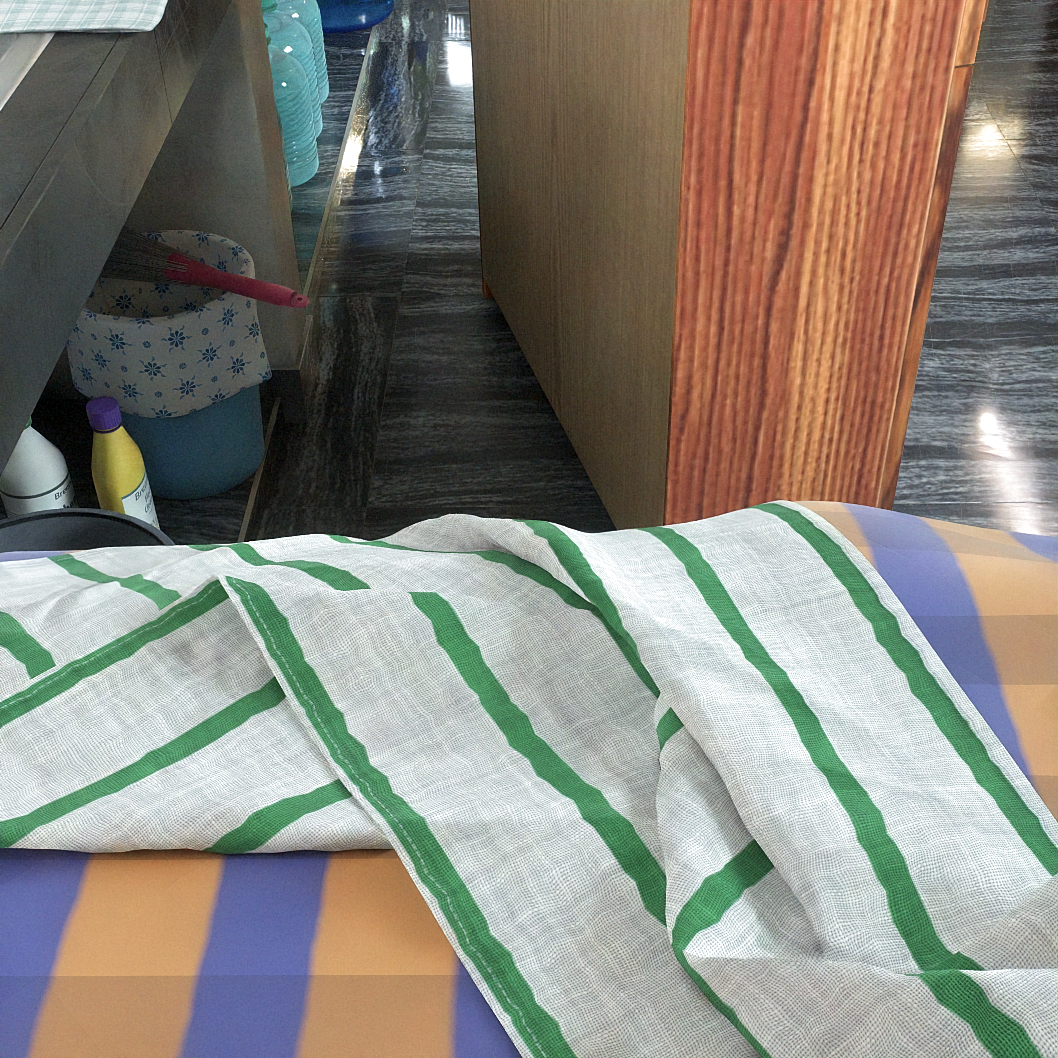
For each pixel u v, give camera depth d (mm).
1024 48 3356
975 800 459
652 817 453
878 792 452
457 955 425
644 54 1499
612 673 505
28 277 1025
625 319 1740
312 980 420
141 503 1816
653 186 1549
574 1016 408
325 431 2234
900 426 1749
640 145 1565
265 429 2155
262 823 449
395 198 2842
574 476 2133
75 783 472
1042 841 449
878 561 556
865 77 1442
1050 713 494
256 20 1952
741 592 537
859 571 548
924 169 1530
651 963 420
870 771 462
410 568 553
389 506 2087
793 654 512
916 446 2173
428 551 591
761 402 1664
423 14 3614
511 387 2319
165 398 1887
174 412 1903
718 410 1653
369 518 2065
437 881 436
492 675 505
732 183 1474
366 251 2678
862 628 524
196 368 1877
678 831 439
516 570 548
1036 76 3230
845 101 1453
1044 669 510
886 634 522
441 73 3323
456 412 2268
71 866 453
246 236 2057
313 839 447
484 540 581
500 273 2368
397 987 418
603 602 508
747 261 1538
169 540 1644
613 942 426
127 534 1681
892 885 428
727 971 396
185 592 549
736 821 449
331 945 429
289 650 507
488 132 2257
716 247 1516
